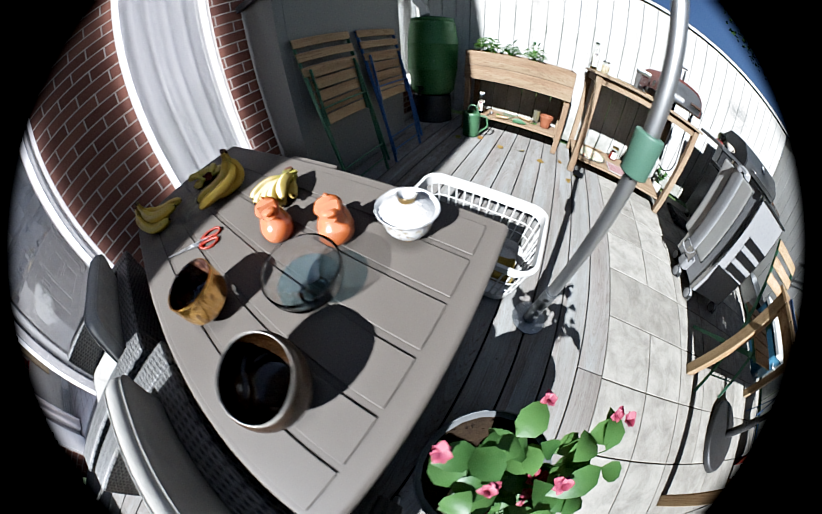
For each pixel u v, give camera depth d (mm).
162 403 232
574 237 1133
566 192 1402
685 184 1225
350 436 216
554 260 1042
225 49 690
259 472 170
